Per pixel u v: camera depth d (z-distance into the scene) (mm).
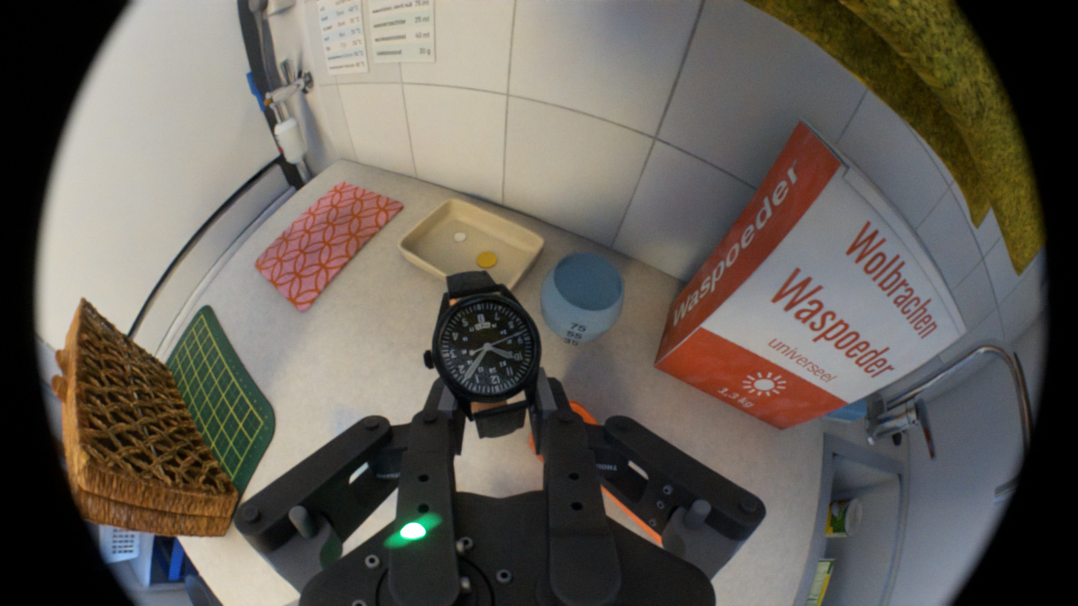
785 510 182
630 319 293
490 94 245
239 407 172
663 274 334
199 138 181
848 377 140
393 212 334
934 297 60
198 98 141
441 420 83
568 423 88
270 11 140
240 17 157
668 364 250
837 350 134
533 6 161
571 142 259
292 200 341
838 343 131
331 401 206
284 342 224
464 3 169
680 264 316
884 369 112
